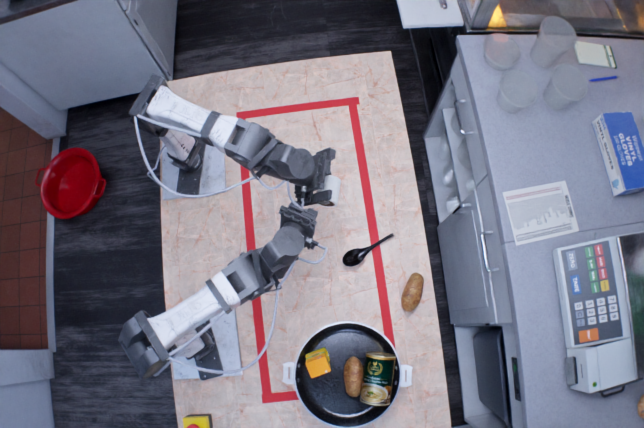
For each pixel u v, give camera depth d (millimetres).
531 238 1143
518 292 1113
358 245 1235
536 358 1073
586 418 1028
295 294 1208
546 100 1237
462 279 1613
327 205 1059
